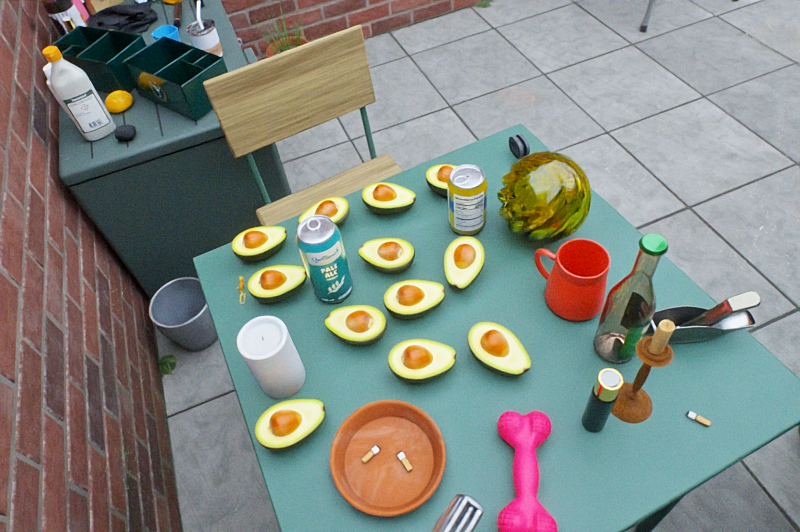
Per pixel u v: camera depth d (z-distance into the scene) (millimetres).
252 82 1275
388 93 2505
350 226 1019
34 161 1361
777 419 721
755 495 1323
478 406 776
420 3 2798
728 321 795
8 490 818
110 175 1453
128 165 1444
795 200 1870
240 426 1577
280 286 904
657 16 2663
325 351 859
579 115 2267
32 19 1761
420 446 742
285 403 773
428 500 706
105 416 1226
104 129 1463
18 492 835
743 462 1374
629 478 696
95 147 1453
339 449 740
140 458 1329
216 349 1747
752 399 741
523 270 914
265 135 1363
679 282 868
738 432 716
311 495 725
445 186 1006
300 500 723
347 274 881
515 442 710
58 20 1717
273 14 2566
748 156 2022
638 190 1976
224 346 885
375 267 919
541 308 865
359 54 1353
